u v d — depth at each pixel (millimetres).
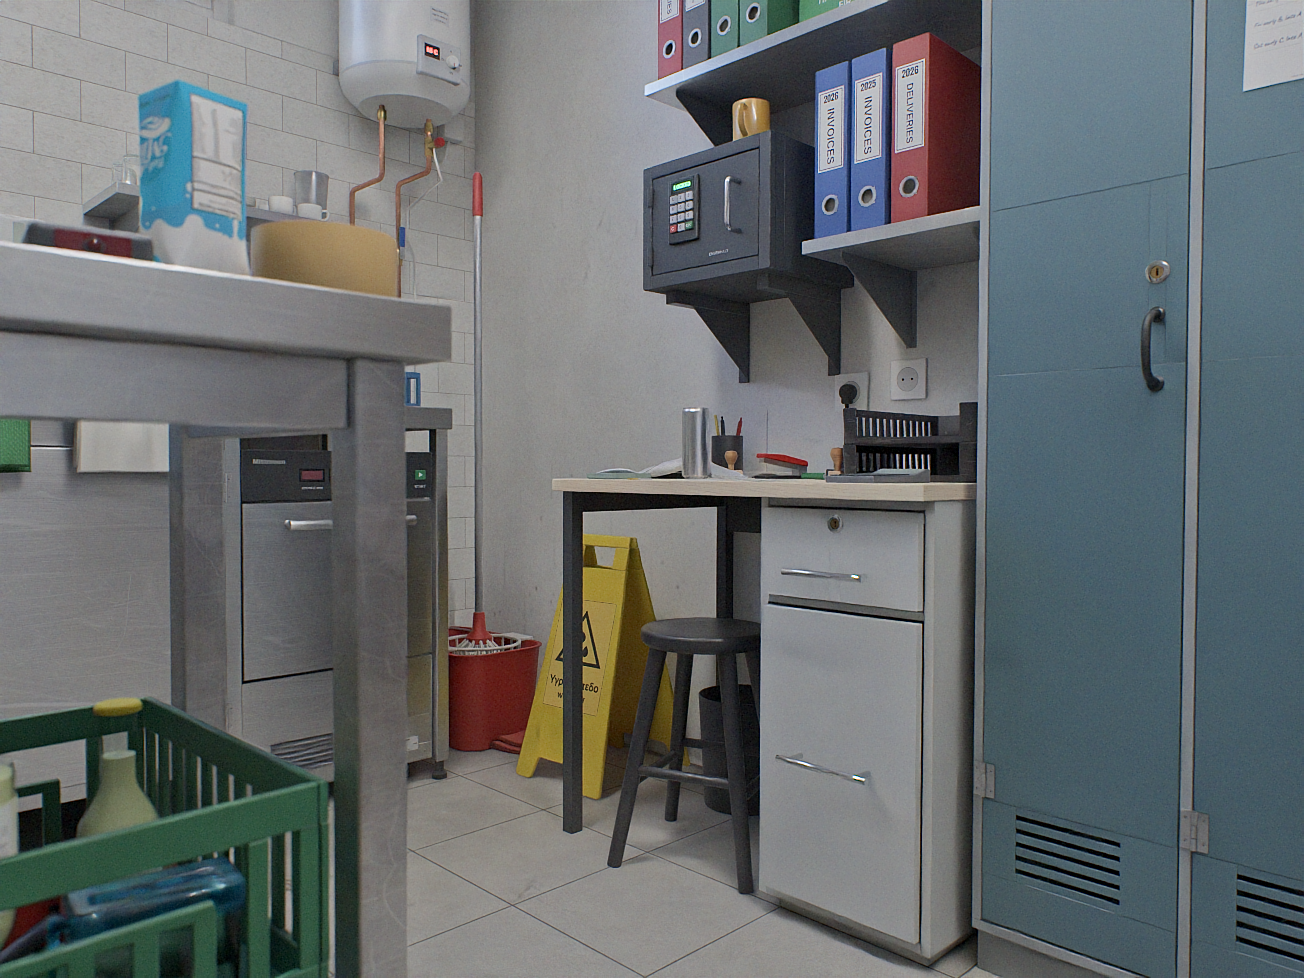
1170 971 1252
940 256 1859
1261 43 1161
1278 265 1153
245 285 587
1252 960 1185
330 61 2768
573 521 1978
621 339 2638
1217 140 1198
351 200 2789
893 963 1476
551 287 2851
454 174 3069
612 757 2523
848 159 1782
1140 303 1265
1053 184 1343
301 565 2094
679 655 1982
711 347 2404
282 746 2078
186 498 923
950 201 1722
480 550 2688
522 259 2949
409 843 1942
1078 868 1335
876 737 1473
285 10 2673
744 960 1484
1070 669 1337
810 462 2195
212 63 2538
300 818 667
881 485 1433
